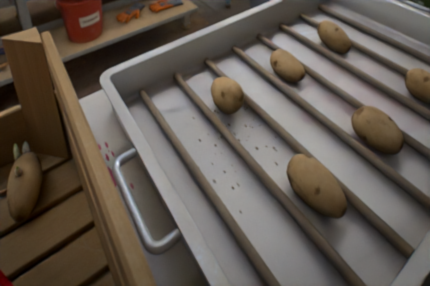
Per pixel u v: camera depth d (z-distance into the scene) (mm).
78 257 344
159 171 373
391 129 438
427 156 436
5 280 293
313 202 375
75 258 343
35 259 346
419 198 386
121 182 369
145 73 563
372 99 540
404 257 345
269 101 545
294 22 756
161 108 540
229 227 367
